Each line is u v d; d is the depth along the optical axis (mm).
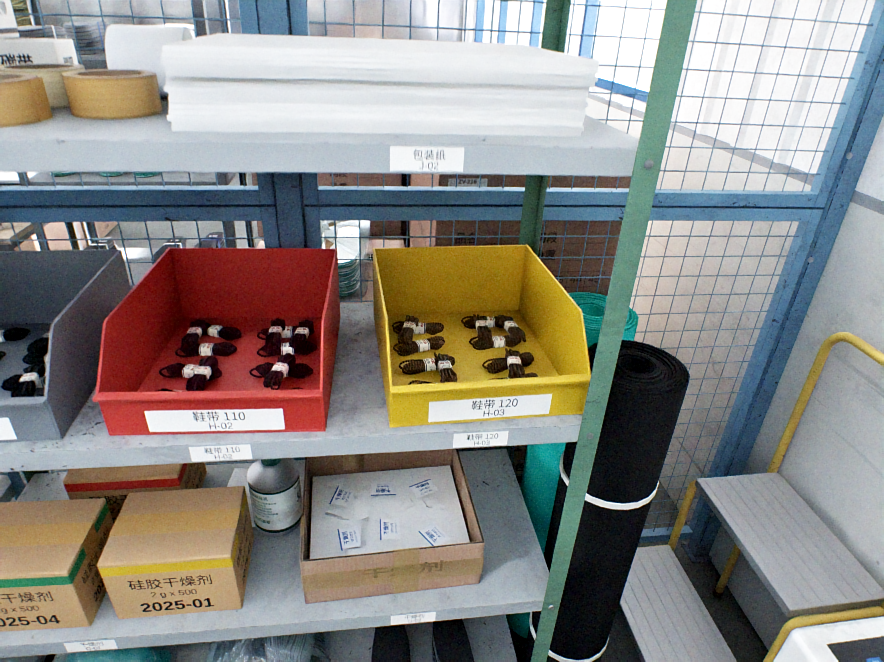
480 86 684
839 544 1290
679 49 630
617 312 792
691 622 1380
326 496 1238
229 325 1107
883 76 1153
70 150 602
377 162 652
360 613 1062
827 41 1362
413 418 862
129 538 1003
